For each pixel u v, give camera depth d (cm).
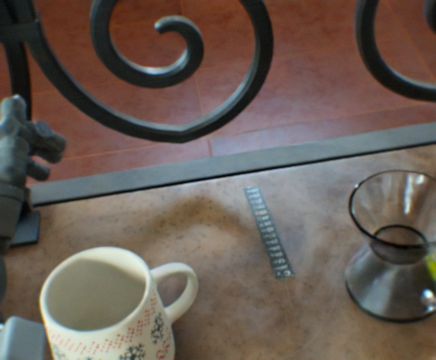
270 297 64.5
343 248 68.0
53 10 233.8
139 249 70.3
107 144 180.2
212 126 75.1
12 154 40.5
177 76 70.2
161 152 175.9
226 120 74.8
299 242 69.1
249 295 64.9
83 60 210.2
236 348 60.9
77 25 225.5
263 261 67.7
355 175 75.3
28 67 67.8
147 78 69.9
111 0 63.9
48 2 238.1
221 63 202.6
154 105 190.7
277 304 63.9
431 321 61.2
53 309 57.3
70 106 193.7
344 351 59.8
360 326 61.4
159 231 71.9
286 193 74.2
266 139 175.9
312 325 61.9
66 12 232.2
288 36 209.7
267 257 68.0
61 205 76.0
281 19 217.1
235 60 203.1
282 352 60.2
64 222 74.1
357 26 69.4
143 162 173.7
